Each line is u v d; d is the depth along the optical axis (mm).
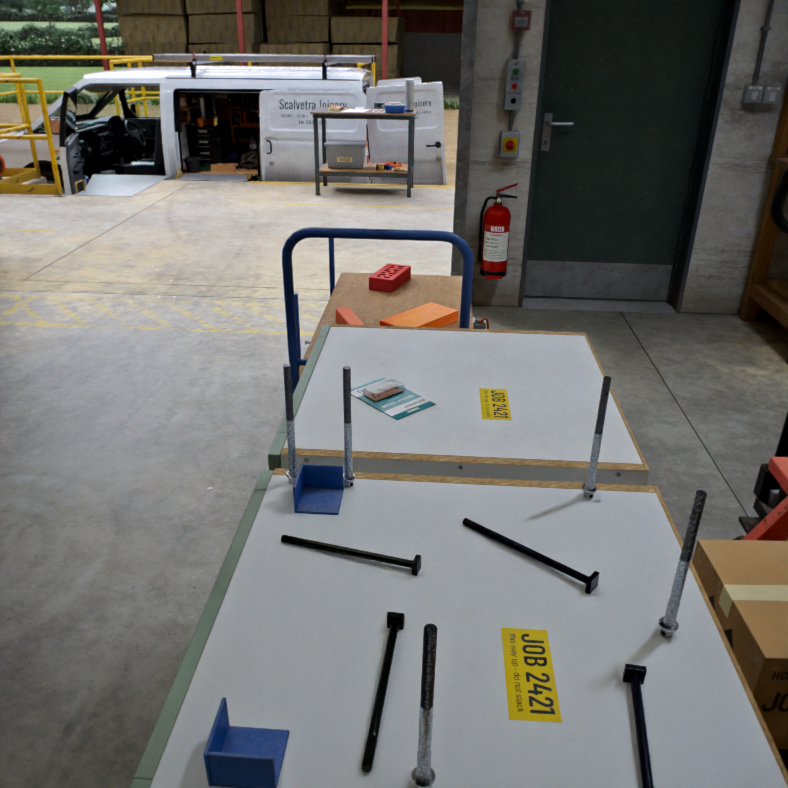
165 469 2658
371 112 6826
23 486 2547
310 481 1016
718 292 4163
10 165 8206
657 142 3967
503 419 1216
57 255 5178
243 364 3504
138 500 2480
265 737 657
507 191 3993
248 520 962
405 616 803
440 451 1121
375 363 1417
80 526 2345
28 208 6554
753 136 3773
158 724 676
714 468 2702
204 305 4246
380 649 759
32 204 6707
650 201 4112
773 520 1816
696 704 698
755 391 3297
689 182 4049
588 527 951
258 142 8001
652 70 3807
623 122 3934
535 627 789
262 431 2919
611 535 936
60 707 1713
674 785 622
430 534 935
